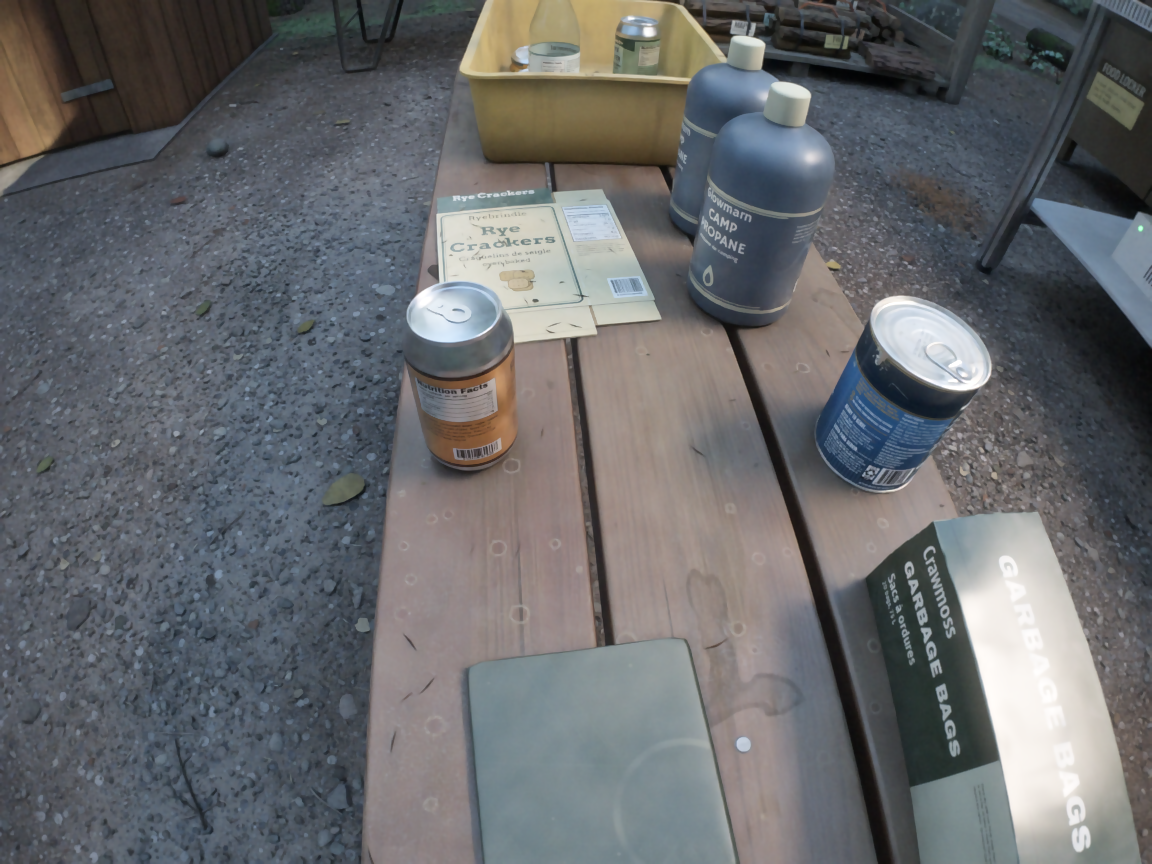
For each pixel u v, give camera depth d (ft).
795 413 1.471
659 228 1.978
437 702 1.031
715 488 1.328
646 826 0.885
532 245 1.880
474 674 1.049
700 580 1.189
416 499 1.300
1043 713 0.731
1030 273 4.642
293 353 3.745
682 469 1.359
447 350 1.041
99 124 6.113
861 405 1.200
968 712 0.791
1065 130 3.414
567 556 1.222
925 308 1.193
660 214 2.037
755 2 7.458
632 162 2.254
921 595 0.971
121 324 3.969
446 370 1.059
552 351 1.589
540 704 1.017
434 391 1.110
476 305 1.104
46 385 3.576
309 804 2.137
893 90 7.665
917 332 1.145
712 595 1.169
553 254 1.850
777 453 1.417
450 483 1.327
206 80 6.885
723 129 1.367
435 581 1.181
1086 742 0.692
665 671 1.055
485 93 1.992
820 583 1.198
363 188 5.113
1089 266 3.475
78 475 3.102
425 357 1.057
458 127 2.499
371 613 2.677
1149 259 3.223
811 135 1.289
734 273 1.525
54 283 4.371
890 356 1.078
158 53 5.664
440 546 1.230
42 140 6.062
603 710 1.011
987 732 0.735
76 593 2.633
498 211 2.011
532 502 1.301
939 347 1.119
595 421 1.443
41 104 5.672
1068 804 0.637
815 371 1.567
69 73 5.471
